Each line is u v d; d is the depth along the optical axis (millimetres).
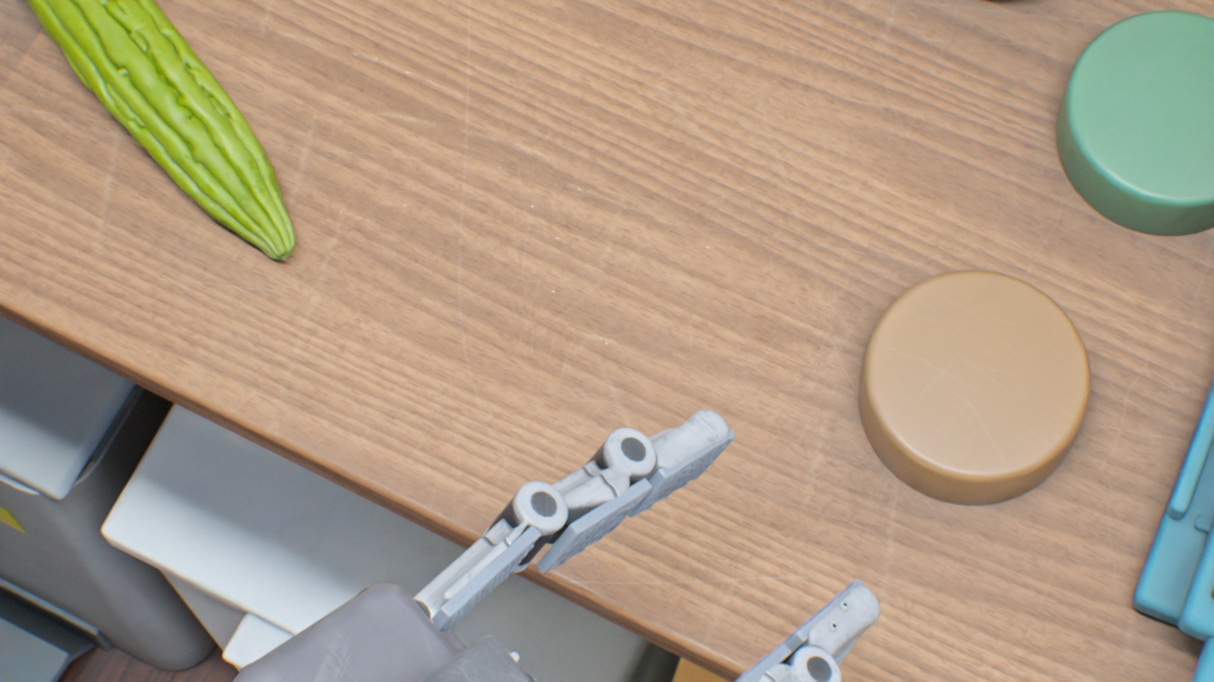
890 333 870
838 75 935
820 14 944
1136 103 900
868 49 939
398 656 666
